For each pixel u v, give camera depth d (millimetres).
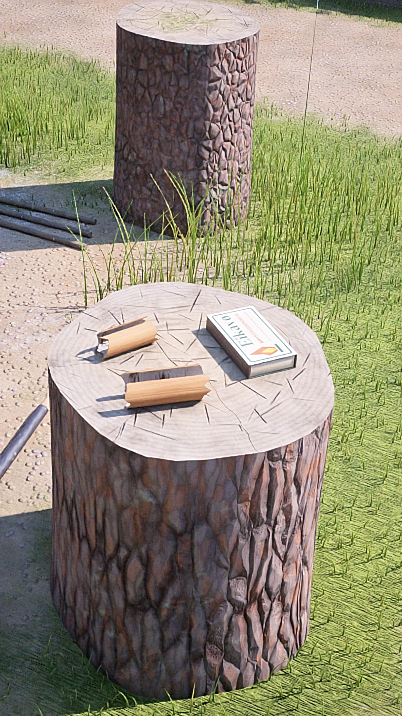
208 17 2138
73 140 2626
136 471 1061
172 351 1200
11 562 1413
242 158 2199
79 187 2400
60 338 1212
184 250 2065
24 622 1327
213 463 1048
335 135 2734
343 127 2784
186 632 1184
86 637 1270
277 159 2533
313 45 3366
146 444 1058
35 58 3135
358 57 3285
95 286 1935
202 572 1135
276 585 1192
